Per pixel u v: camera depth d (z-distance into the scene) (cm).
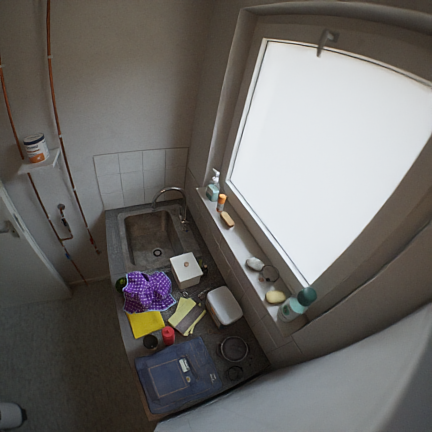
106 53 66.7
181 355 73.6
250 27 63.1
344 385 21.6
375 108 37.8
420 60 23.0
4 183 75.5
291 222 73.0
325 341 52.2
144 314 86.3
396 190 36.1
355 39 33.3
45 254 122.9
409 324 23.7
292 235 73.6
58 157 87.7
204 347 78.7
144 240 143.4
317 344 55.3
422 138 29.9
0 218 74.8
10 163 72.0
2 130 59.7
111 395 106.3
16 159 73.1
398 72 29.5
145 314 86.5
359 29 32.4
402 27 23.8
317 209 61.4
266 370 87.6
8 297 112.3
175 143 120.7
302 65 52.5
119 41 65.6
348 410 14.6
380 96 35.6
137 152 111.6
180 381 64.1
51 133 77.4
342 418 13.8
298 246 71.6
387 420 9.3
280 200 76.3
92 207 121.2
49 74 56.5
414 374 12.4
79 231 127.8
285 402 28.9
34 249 101.1
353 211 49.9
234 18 60.3
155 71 84.4
